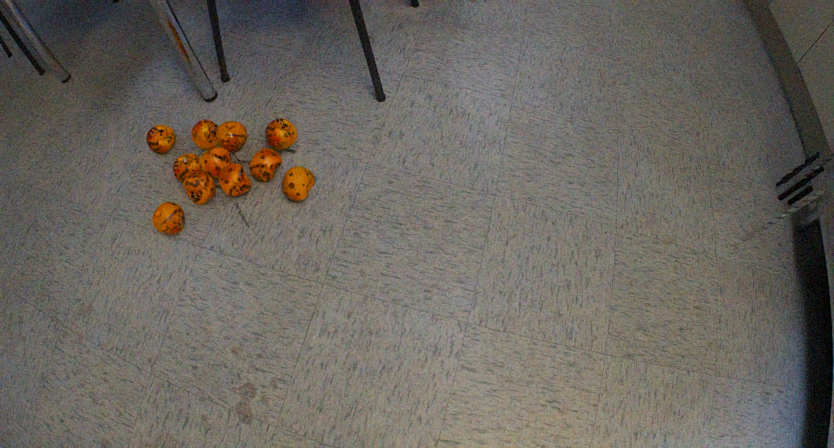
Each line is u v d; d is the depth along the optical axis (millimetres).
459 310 784
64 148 927
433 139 945
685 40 1181
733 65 1154
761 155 986
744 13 1340
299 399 705
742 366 734
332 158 917
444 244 839
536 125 974
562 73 1057
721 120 1029
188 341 738
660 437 679
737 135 1010
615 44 1131
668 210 890
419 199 879
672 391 718
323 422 690
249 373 720
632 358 747
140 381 697
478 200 883
